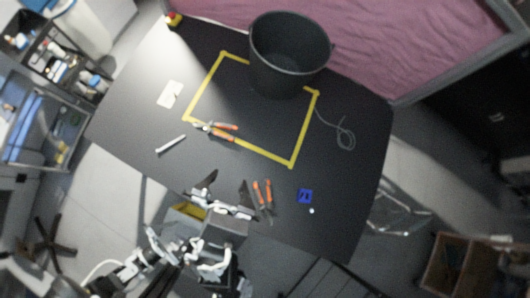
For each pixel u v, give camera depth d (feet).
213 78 2.791
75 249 4.314
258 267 4.303
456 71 1.341
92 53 5.140
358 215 2.317
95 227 4.542
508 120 2.756
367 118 2.623
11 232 3.814
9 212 3.711
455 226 4.149
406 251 4.148
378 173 2.436
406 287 3.852
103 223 4.577
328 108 2.664
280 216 2.358
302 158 2.515
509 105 2.467
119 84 2.816
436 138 4.902
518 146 3.378
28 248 3.332
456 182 4.510
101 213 4.634
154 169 2.517
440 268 3.415
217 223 0.885
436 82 1.666
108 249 4.409
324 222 2.319
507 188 4.187
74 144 4.436
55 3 3.137
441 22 1.150
